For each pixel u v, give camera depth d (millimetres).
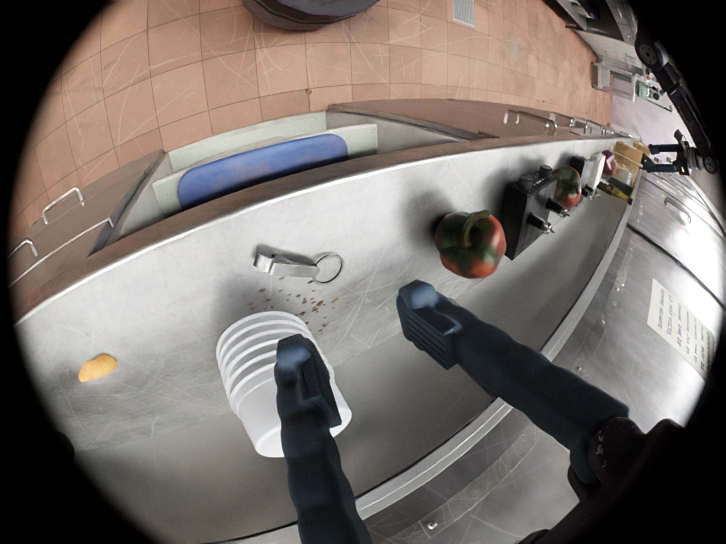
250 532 143
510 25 1194
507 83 1473
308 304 249
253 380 171
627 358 257
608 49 1486
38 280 133
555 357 295
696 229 565
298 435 78
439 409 275
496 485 171
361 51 927
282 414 89
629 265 431
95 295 122
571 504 121
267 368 177
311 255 223
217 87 725
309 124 894
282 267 194
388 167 221
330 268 242
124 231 257
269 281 212
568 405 58
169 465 186
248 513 163
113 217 252
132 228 288
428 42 1041
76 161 494
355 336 319
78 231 221
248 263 193
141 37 435
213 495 171
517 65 1430
